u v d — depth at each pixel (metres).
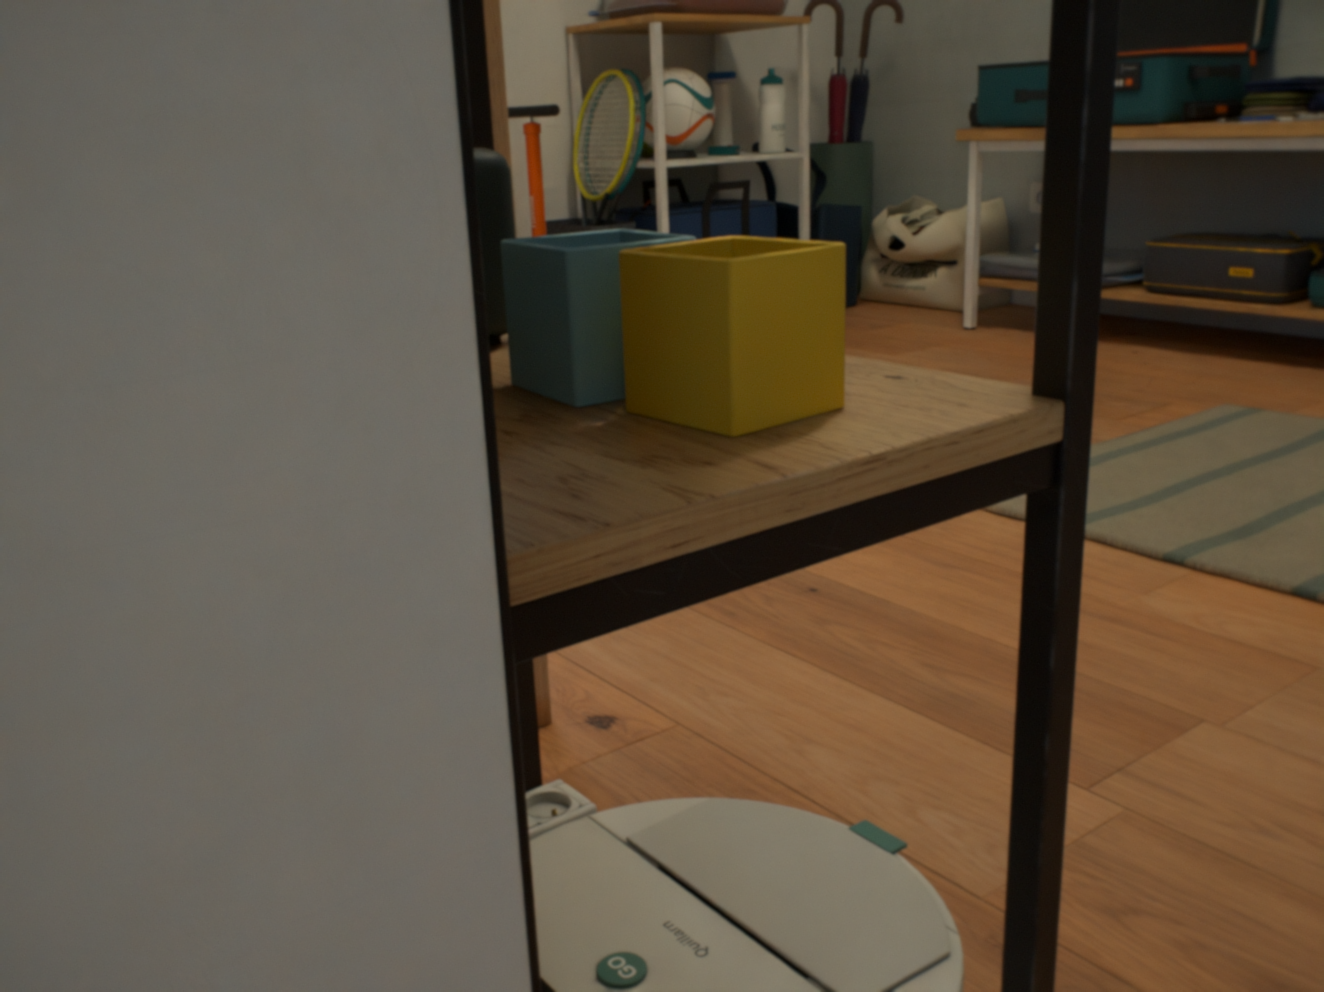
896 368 0.600
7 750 0.231
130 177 0.222
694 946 0.741
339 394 0.256
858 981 0.701
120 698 0.242
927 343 3.005
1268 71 2.853
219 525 0.246
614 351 0.549
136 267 0.226
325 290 0.249
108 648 0.238
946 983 0.703
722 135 3.465
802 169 3.375
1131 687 1.213
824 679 1.257
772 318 0.485
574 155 3.327
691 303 0.485
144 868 0.252
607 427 0.509
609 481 0.433
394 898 0.291
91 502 0.230
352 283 0.252
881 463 0.458
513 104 3.242
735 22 3.123
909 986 0.702
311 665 0.265
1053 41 0.490
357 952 0.288
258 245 0.239
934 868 0.939
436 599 0.281
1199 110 2.621
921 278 3.507
